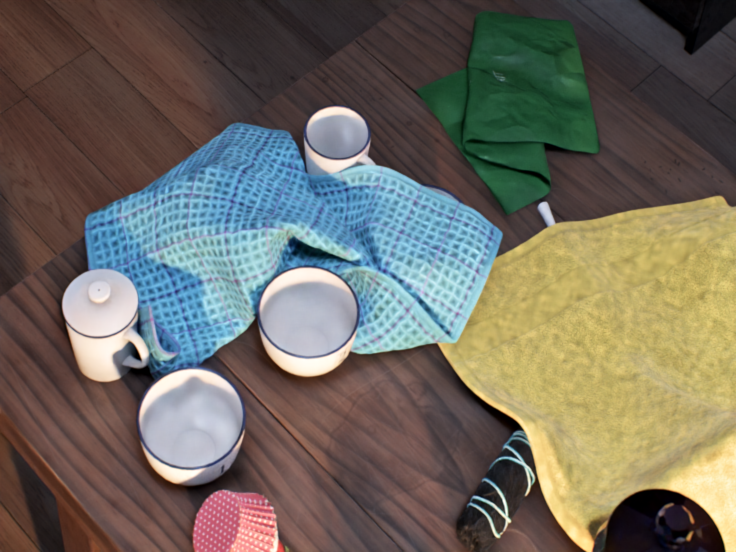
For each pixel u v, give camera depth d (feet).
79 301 4.311
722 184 5.056
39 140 8.263
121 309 4.306
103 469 4.276
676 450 4.237
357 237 4.705
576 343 4.610
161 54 8.700
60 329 4.544
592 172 5.049
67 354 4.493
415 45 5.345
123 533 4.164
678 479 4.099
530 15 5.473
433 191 4.697
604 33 9.039
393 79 5.241
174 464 4.266
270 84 8.617
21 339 4.514
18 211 7.966
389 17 5.419
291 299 4.564
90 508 4.202
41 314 4.571
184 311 4.581
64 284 4.642
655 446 4.327
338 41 8.855
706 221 4.825
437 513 4.263
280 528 4.204
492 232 4.658
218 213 4.501
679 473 4.105
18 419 4.353
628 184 5.029
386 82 5.230
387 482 4.311
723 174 5.082
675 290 4.745
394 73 5.261
